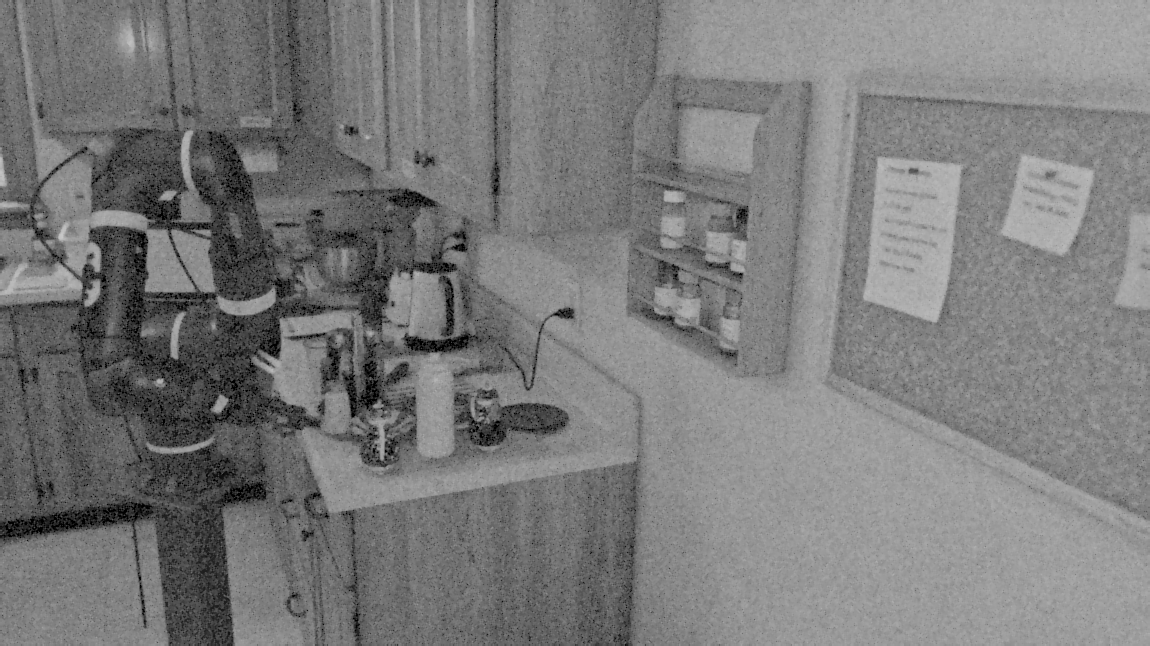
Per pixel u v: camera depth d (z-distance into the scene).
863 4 1.240
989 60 1.065
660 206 1.726
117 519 3.476
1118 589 0.979
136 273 1.578
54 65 3.180
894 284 1.215
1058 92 0.964
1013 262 1.046
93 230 1.570
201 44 3.345
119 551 3.265
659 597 1.938
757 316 1.419
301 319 2.740
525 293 2.484
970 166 1.088
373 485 1.746
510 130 1.668
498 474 1.840
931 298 1.155
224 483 1.991
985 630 1.149
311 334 2.633
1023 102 1.003
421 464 1.829
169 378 1.458
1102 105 0.921
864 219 1.258
